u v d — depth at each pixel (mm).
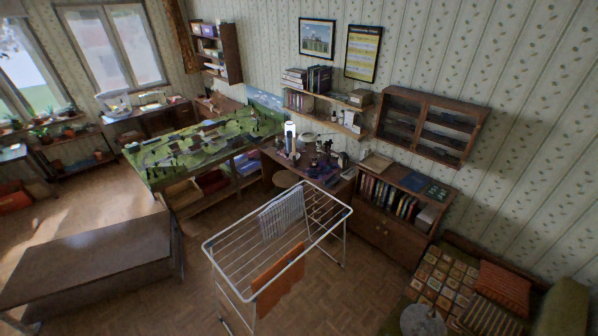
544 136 1491
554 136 1459
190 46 4159
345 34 2161
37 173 3130
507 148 1651
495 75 1539
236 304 2212
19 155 2962
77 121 3650
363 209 2487
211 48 3730
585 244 1564
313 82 2413
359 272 2443
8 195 3102
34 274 2001
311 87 2459
